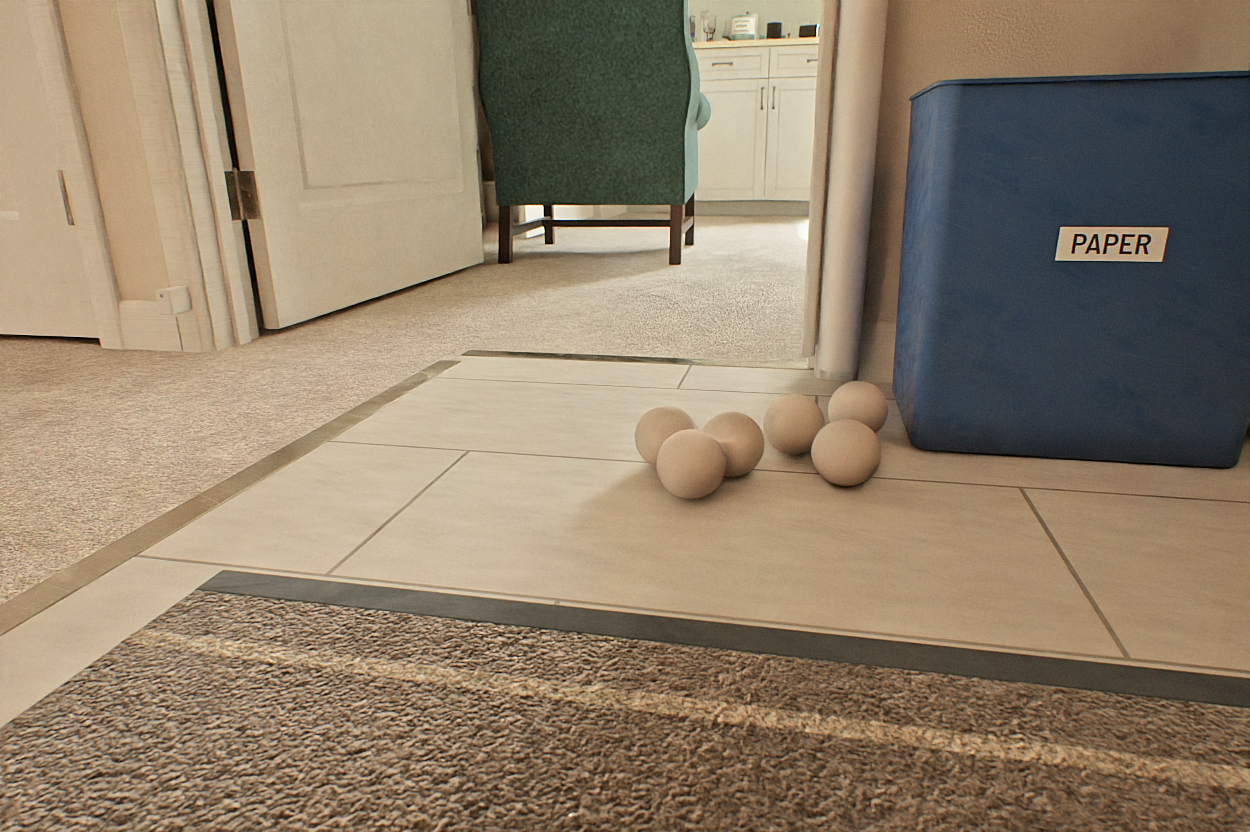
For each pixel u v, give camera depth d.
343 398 1.169
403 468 0.901
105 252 1.441
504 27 2.366
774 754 0.458
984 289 0.857
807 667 0.535
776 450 0.942
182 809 0.424
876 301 1.198
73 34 1.336
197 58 1.368
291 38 1.566
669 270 2.433
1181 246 0.805
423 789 0.435
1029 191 0.817
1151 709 0.490
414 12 2.038
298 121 1.606
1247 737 0.466
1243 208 0.783
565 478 0.868
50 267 1.490
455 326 1.660
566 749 0.463
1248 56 1.011
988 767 0.446
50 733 0.482
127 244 1.439
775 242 3.172
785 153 4.331
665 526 0.752
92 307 1.498
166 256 1.412
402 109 2.006
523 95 2.451
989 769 0.444
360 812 0.421
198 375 1.305
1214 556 0.684
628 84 2.391
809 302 1.158
